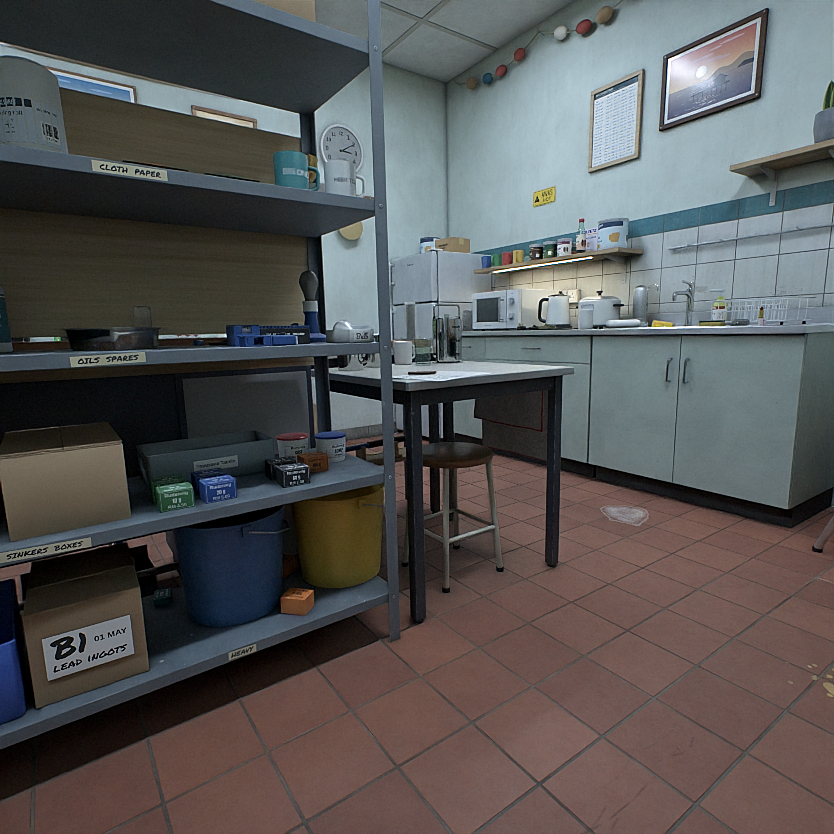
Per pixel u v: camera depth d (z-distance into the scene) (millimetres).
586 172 3387
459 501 2693
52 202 1161
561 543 2146
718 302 2465
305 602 1362
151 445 1423
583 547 2103
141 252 1381
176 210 1251
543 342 3156
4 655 999
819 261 2447
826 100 2267
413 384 1426
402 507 2621
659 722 1177
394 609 1486
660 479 2643
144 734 1178
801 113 2443
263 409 1680
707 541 2139
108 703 1085
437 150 4406
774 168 2510
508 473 3189
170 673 1150
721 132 2721
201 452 1341
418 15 3442
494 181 4053
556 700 1250
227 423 1620
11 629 1278
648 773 1046
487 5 3354
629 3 3039
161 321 1429
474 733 1154
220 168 1467
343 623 1595
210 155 1449
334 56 1247
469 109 4184
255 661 1423
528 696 1265
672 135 2923
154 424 1509
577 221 3484
